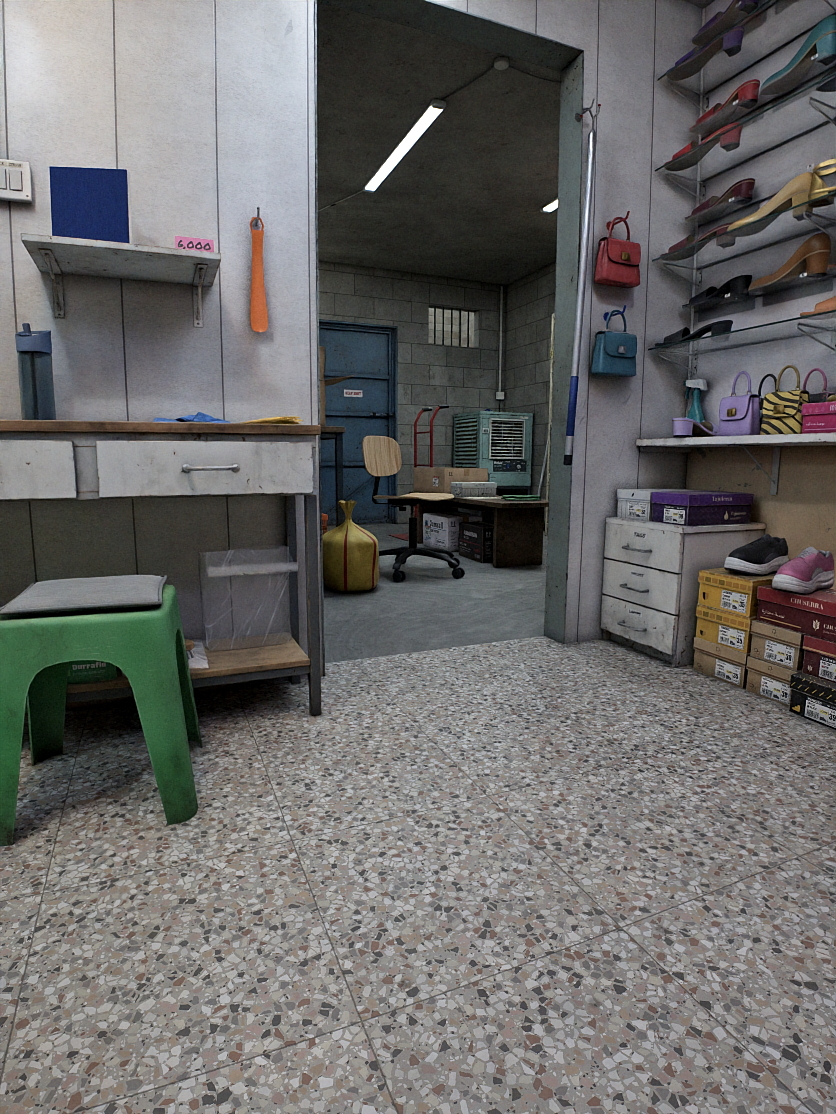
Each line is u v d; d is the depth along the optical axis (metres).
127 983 0.772
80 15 1.429
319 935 0.866
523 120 3.379
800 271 1.865
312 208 1.718
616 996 0.760
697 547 1.984
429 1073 0.660
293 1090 0.638
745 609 1.801
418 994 0.766
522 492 6.668
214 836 1.098
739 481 2.187
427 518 4.856
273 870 1.008
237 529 1.770
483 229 5.058
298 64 1.643
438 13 1.799
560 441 2.233
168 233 1.586
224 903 0.927
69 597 1.097
